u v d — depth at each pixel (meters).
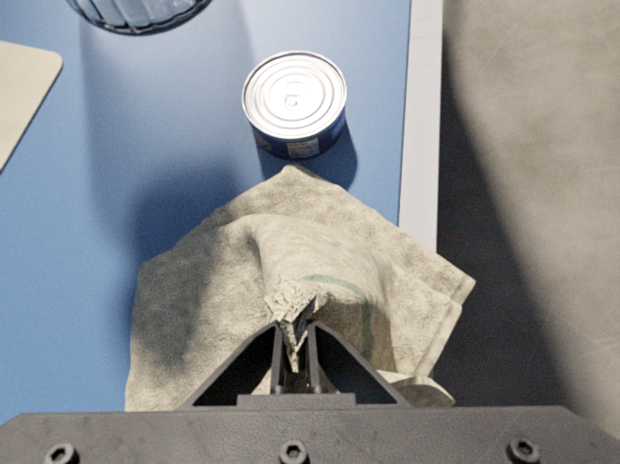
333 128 0.340
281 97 0.344
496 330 1.160
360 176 0.355
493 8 1.526
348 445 0.070
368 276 0.226
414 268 0.317
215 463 0.068
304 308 0.142
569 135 1.334
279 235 0.229
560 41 1.453
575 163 1.301
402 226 0.340
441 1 0.413
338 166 0.360
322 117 0.334
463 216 1.276
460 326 1.172
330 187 0.340
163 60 0.416
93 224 0.363
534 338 1.144
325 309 0.156
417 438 0.071
